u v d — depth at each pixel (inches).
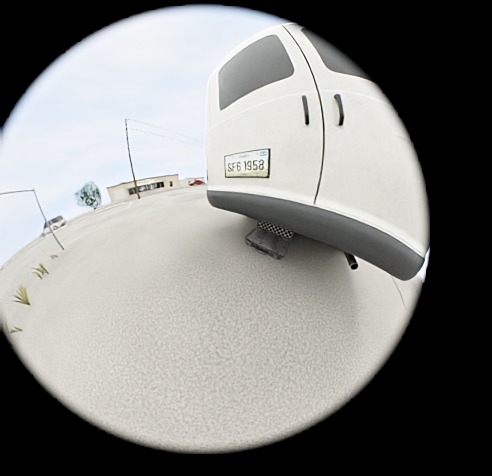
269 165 14.92
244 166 19.29
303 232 13.91
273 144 12.34
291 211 14.33
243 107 11.97
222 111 16.33
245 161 18.48
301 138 7.99
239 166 20.27
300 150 9.22
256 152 15.53
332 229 8.70
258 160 16.12
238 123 14.80
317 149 6.92
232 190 25.38
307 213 11.89
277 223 18.33
